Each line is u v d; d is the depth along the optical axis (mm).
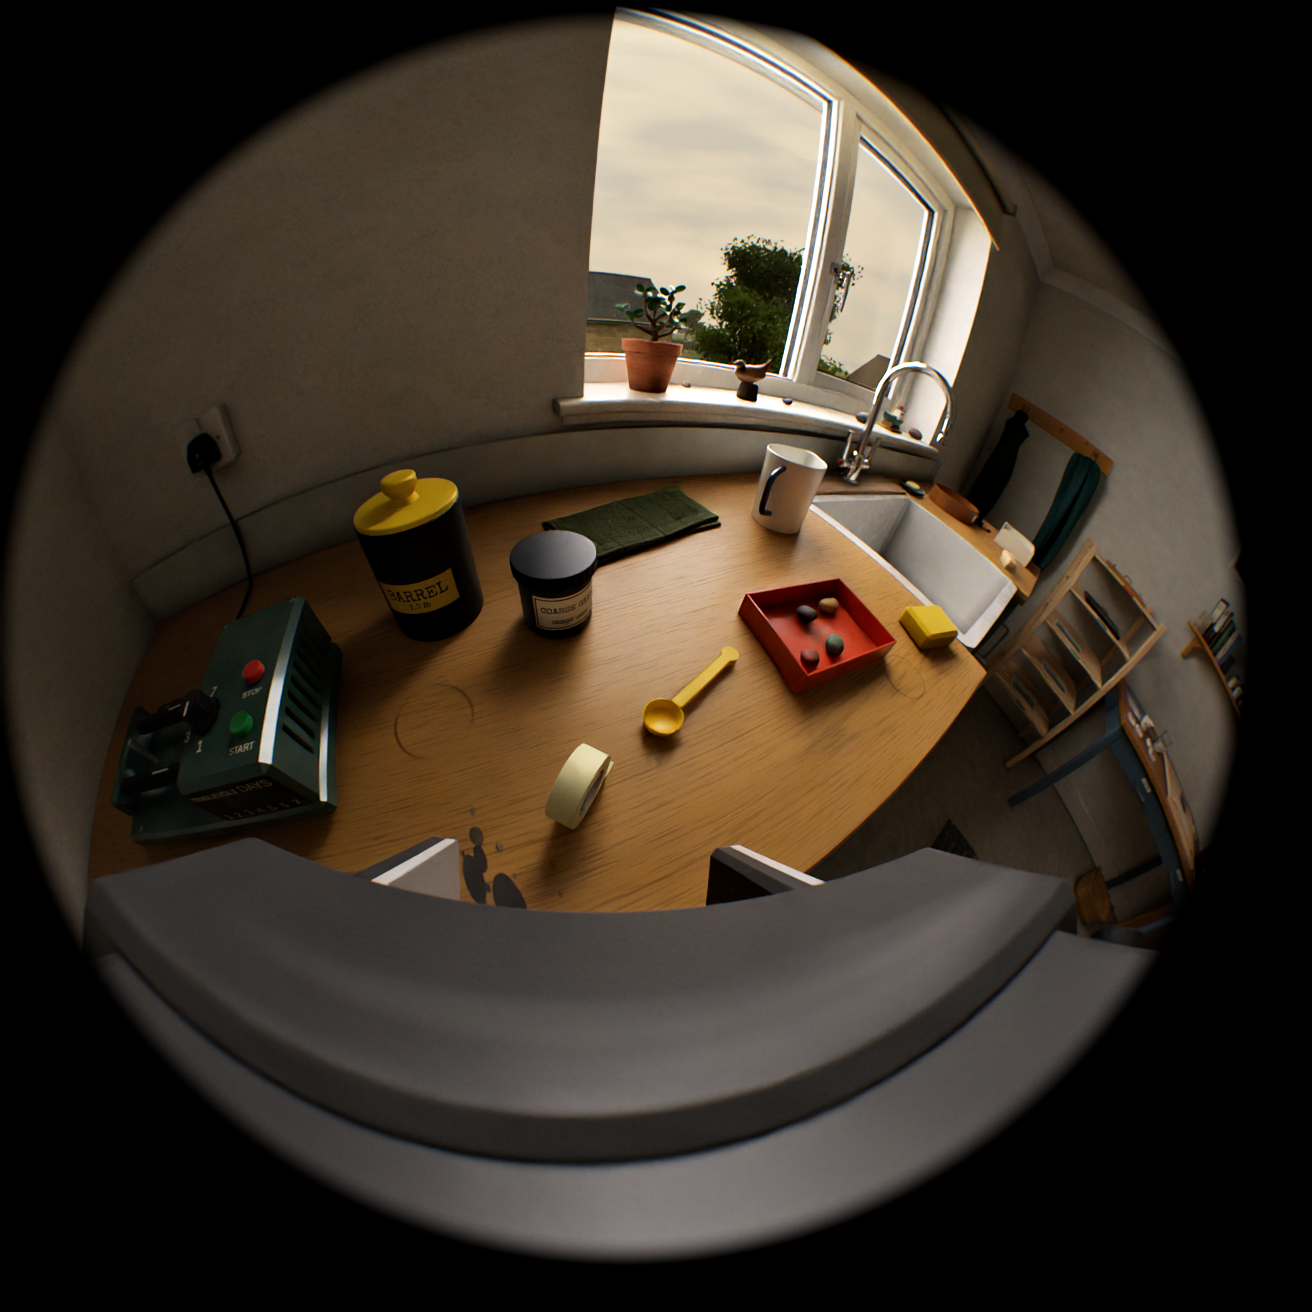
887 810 1045
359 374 310
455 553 285
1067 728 912
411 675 295
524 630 343
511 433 479
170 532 254
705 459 626
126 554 202
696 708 297
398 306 270
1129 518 456
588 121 134
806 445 693
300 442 324
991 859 824
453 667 306
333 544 430
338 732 246
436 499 259
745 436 618
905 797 1075
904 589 460
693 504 529
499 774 245
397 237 198
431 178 150
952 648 378
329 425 334
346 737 244
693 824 230
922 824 989
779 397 777
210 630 297
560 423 500
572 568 288
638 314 451
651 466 594
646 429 535
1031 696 1075
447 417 416
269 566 386
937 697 317
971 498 1282
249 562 360
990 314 500
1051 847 762
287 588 363
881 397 575
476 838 210
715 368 664
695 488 602
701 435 582
